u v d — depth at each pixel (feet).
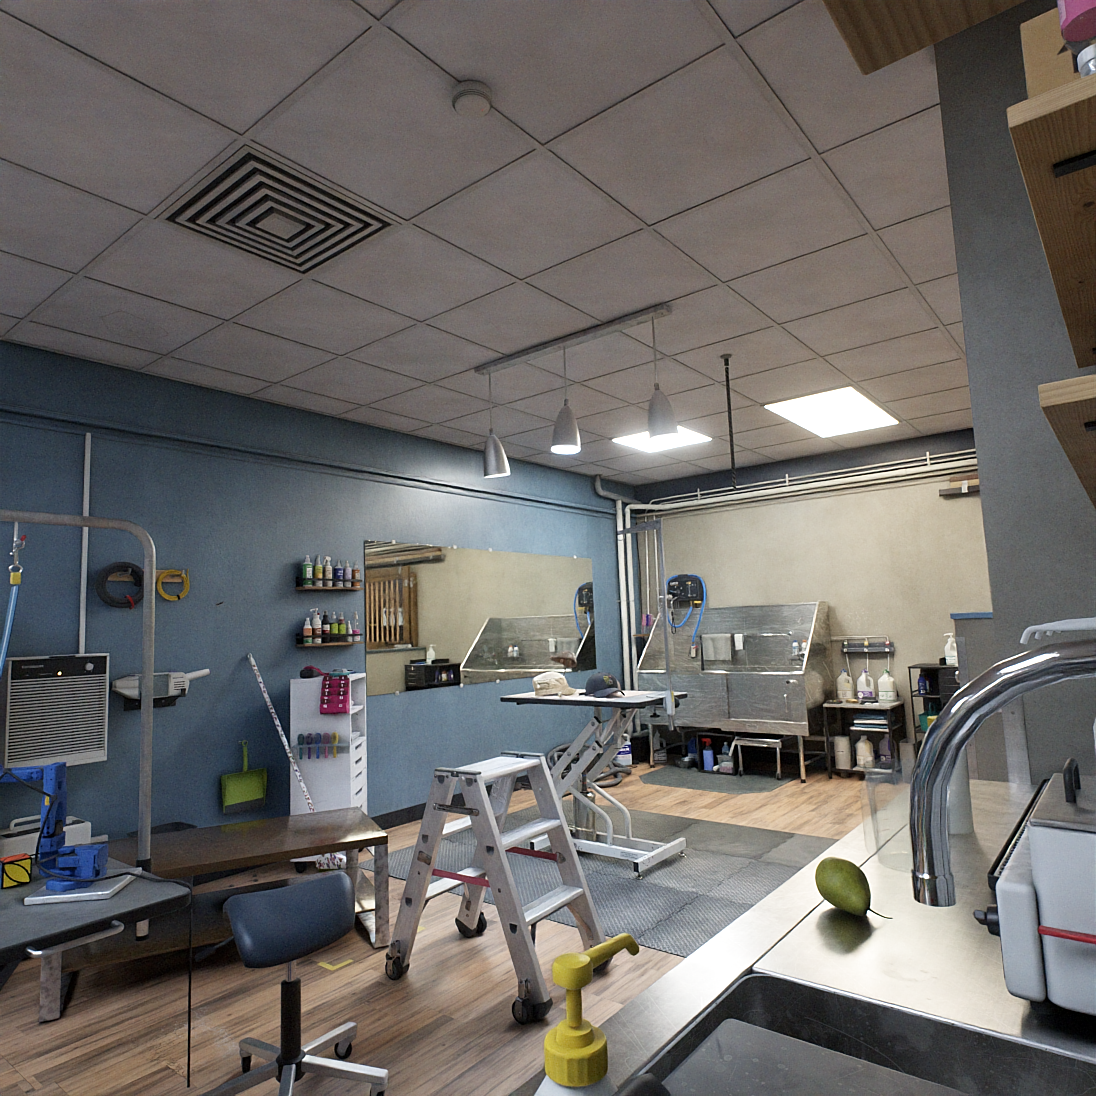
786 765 21.261
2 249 8.803
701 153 7.493
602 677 13.303
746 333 12.253
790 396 15.833
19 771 5.135
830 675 20.507
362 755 14.380
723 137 7.258
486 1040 7.627
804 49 6.172
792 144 7.405
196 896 10.680
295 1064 6.575
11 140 6.915
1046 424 5.378
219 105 6.564
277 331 11.463
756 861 12.838
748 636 22.274
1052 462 5.341
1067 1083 2.065
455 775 8.826
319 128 6.910
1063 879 2.238
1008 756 5.394
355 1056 7.428
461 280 10.019
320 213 8.231
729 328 12.016
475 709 18.438
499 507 19.874
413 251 9.208
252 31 5.777
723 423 17.800
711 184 8.032
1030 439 5.434
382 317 11.099
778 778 19.129
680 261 9.721
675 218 8.651
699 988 2.521
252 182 7.615
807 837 14.124
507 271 9.816
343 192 7.894
